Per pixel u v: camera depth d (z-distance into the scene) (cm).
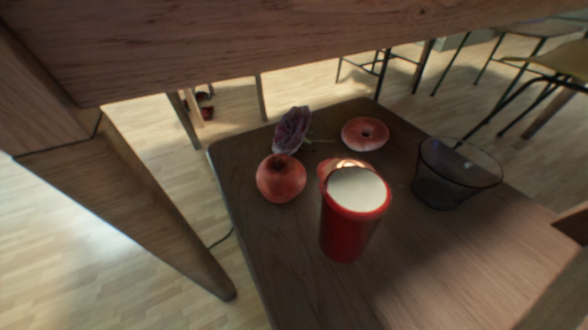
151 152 108.4
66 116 16.3
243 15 18.8
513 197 30.3
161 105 144.9
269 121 127.6
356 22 24.3
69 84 16.5
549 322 54.9
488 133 114.6
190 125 98.5
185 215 80.6
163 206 28.7
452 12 30.0
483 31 224.6
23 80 14.1
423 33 30.1
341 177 17.0
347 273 23.3
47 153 17.3
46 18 13.9
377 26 25.9
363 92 153.5
